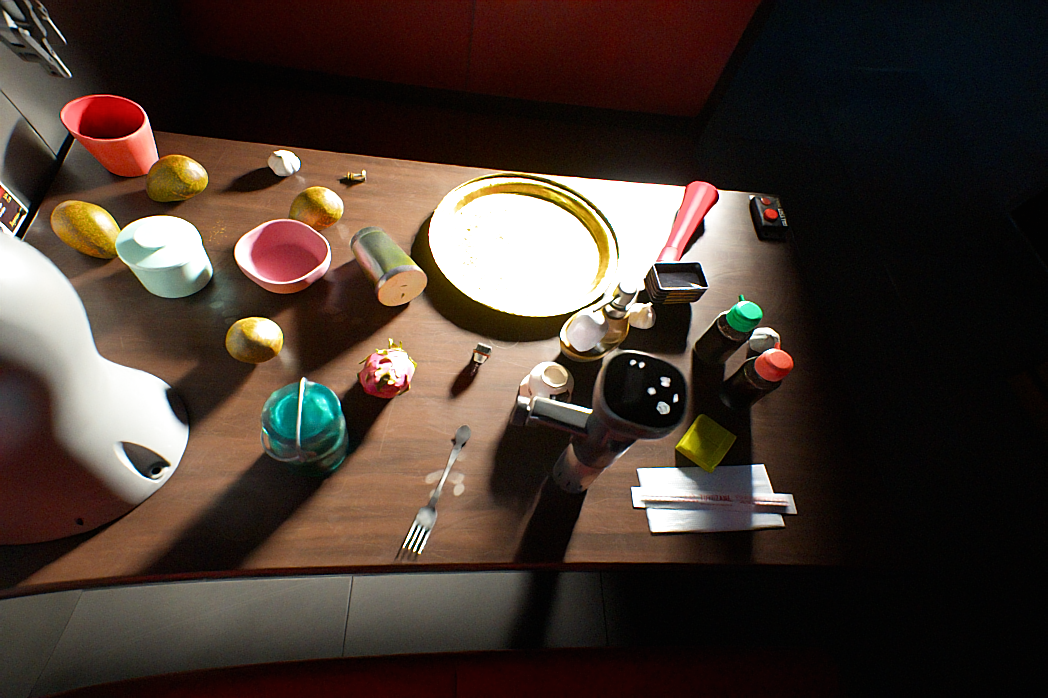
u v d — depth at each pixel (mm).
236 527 809
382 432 906
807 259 2292
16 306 525
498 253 1123
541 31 1503
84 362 627
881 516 971
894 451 1907
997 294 2343
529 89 1649
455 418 936
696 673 1068
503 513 872
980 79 3101
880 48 3147
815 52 3049
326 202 1031
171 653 1346
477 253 1114
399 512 850
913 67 3095
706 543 899
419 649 1413
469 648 1430
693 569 903
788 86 2867
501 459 913
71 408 647
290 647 1378
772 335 1067
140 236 899
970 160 2762
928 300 2275
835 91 2902
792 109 2778
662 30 1513
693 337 1095
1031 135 2904
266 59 1561
